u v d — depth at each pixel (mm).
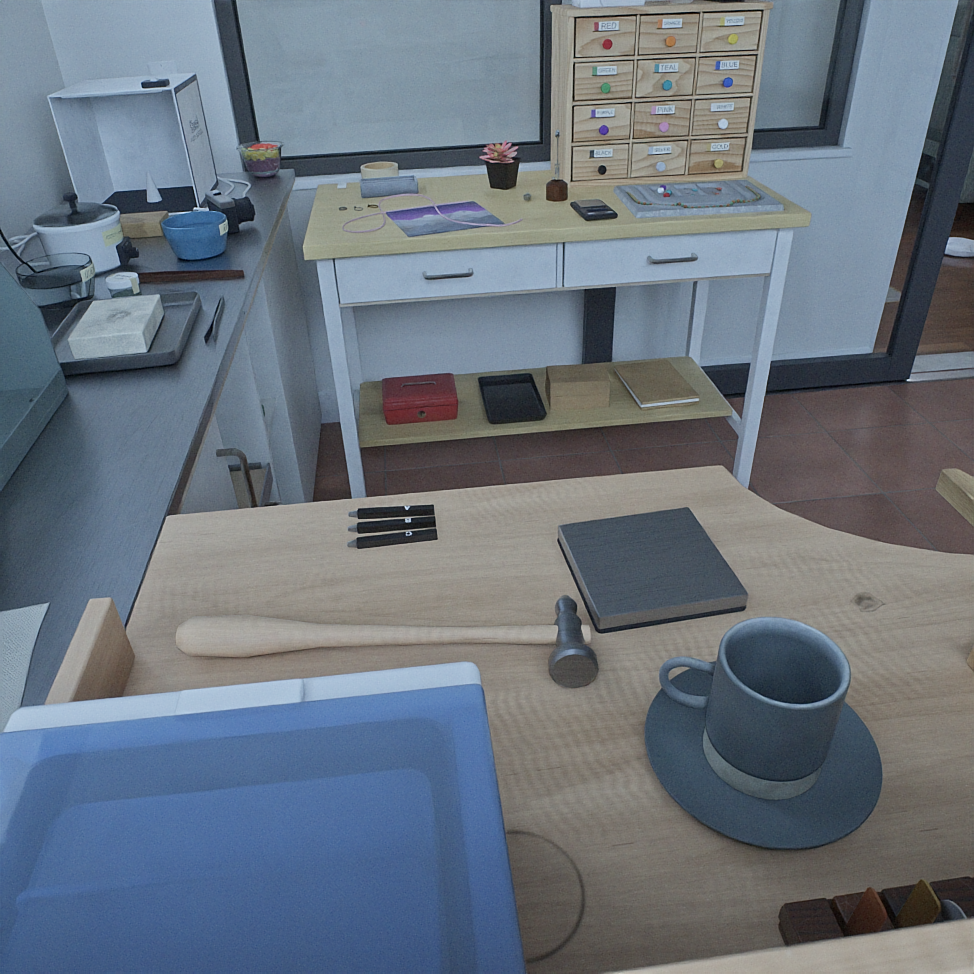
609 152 1930
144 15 1935
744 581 535
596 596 507
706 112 1903
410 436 2091
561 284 1797
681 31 1800
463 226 1717
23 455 898
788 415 2532
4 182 1646
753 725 368
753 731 369
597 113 1878
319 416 2421
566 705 453
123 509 808
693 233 1724
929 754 416
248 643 477
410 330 2468
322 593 540
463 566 558
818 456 2328
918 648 479
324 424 2587
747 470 2130
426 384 2163
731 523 588
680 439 2433
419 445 2457
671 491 625
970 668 464
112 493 833
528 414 2158
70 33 1938
